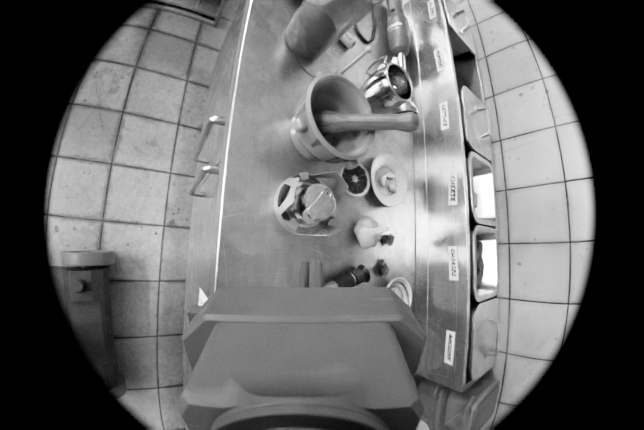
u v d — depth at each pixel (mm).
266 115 396
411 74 656
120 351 882
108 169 927
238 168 361
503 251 614
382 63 595
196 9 1120
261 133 388
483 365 500
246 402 66
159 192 1042
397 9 593
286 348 91
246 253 357
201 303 577
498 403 545
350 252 474
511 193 611
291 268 397
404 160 604
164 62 1079
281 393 70
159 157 1051
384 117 372
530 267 553
